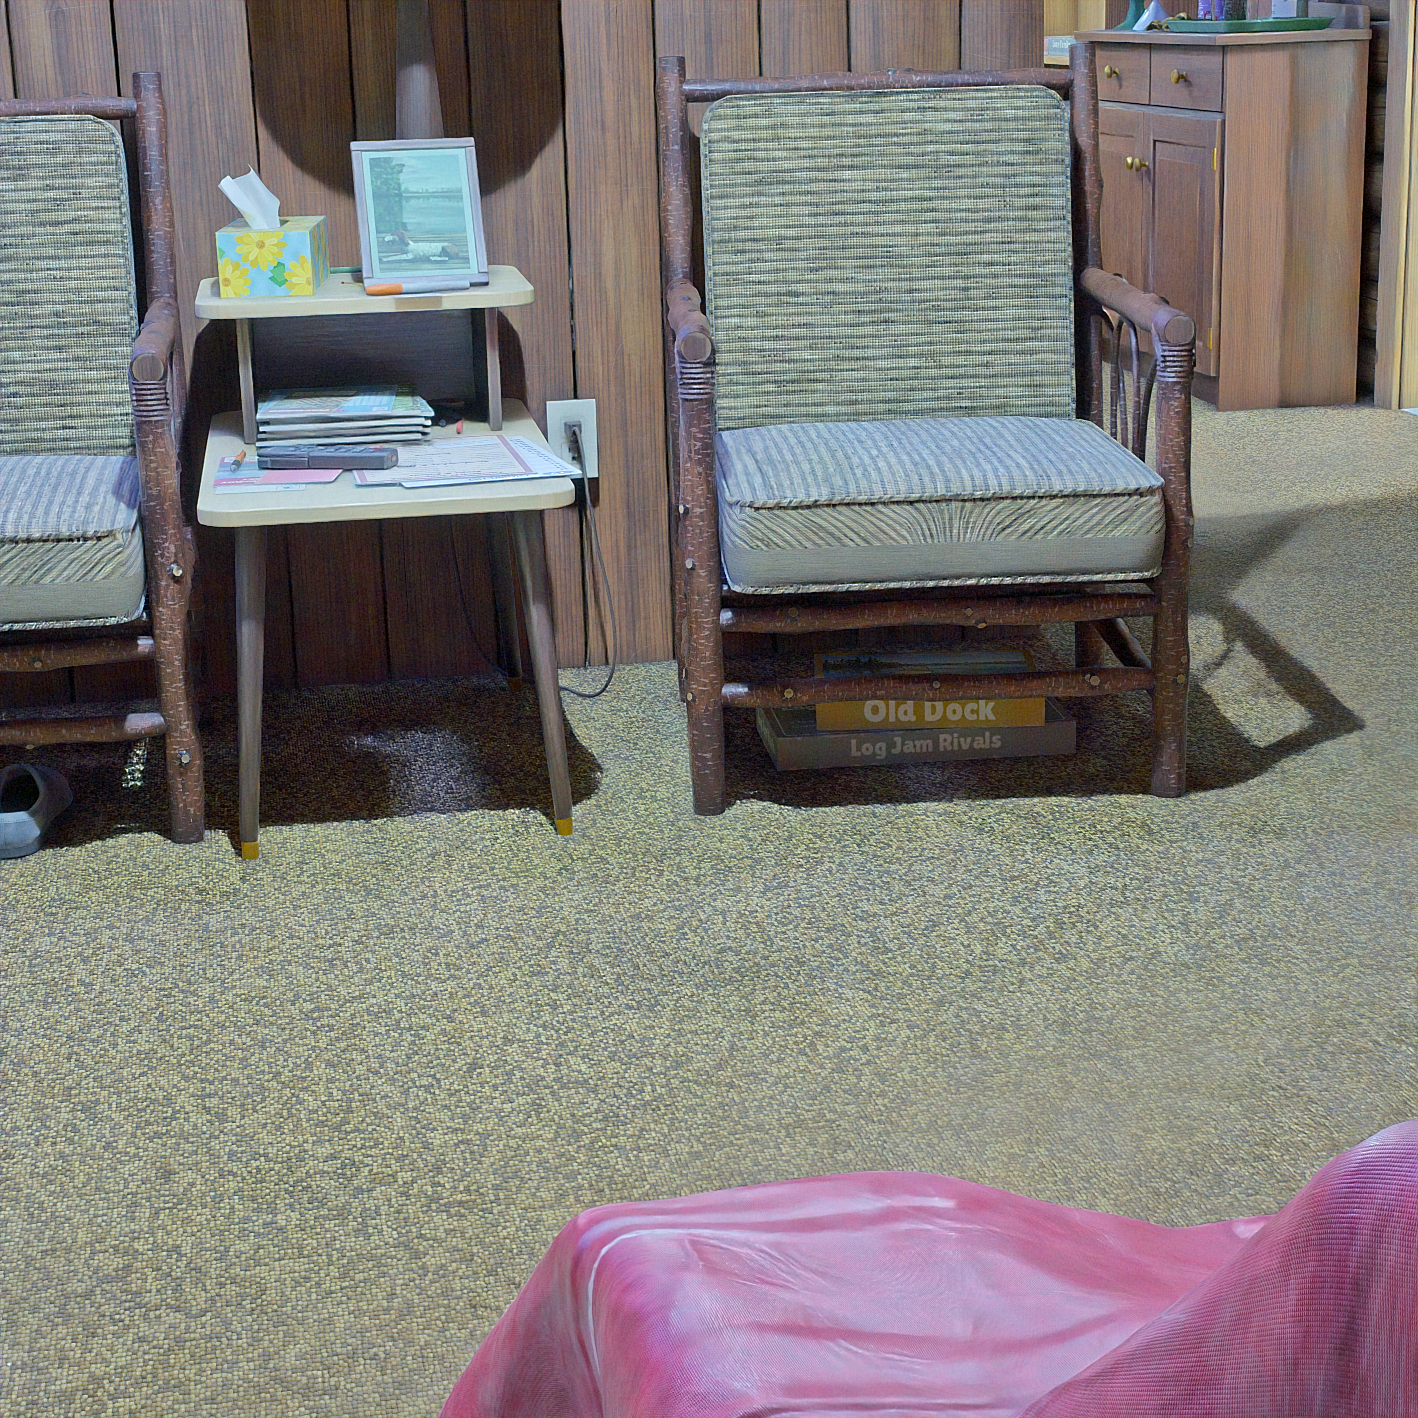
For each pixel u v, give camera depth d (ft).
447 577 13.043
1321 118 20.085
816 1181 4.641
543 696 10.503
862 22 12.734
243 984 9.112
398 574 12.995
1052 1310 3.961
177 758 10.551
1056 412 12.043
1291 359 20.523
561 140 12.616
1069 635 13.642
